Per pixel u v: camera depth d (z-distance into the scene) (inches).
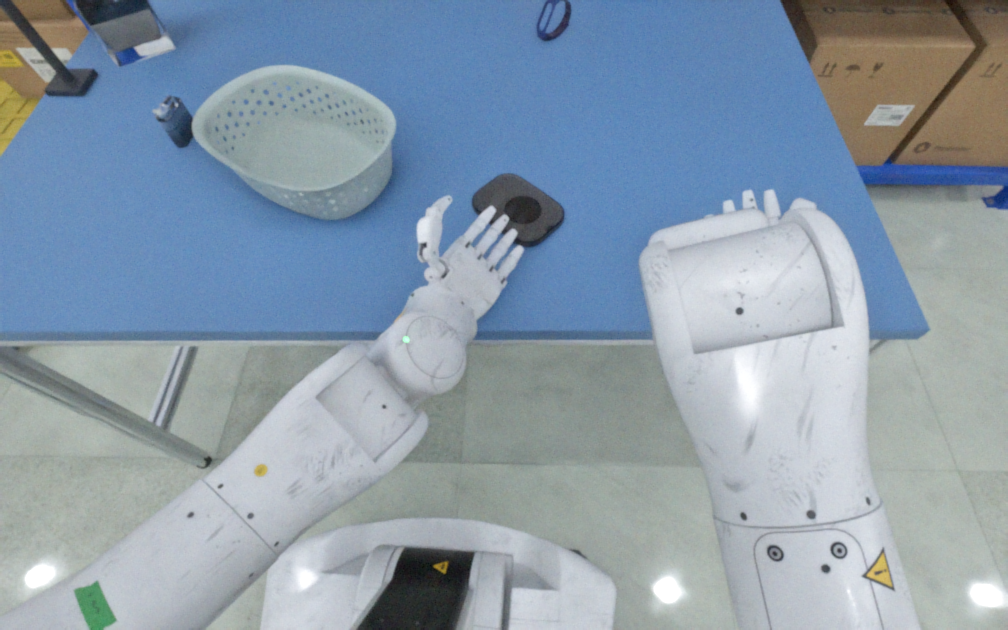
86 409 35.53
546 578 31.94
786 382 9.52
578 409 52.43
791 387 9.50
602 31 37.74
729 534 10.14
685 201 29.41
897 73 51.11
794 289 9.80
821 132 32.30
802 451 9.41
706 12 38.97
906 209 65.88
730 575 10.33
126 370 54.63
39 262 27.27
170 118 30.09
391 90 34.37
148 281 26.66
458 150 31.50
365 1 39.74
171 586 12.21
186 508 13.22
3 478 49.00
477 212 28.48
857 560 8.95
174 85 34.65
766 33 37.61
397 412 16.50
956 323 57.46
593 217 28.81
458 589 27.17
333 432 15.05
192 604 12.44
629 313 25.67
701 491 48.37
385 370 17.63
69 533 46.55
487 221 25.55
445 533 34.72
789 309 9.86
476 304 22.11
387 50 36.60
